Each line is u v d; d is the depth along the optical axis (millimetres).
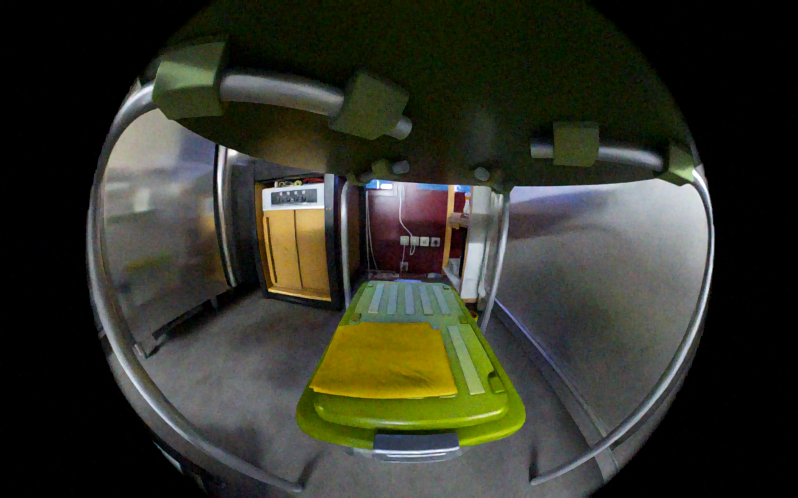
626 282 164
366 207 1341
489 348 315
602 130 73
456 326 374
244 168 765
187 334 419
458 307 466
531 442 211
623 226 177
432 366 252
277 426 260
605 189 214
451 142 206
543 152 132
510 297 619
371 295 526
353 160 309
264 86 58
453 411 175
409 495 137
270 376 423
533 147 137
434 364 256
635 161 57
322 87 81
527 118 111
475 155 243
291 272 947
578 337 266
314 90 78
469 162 285
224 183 659
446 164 316
